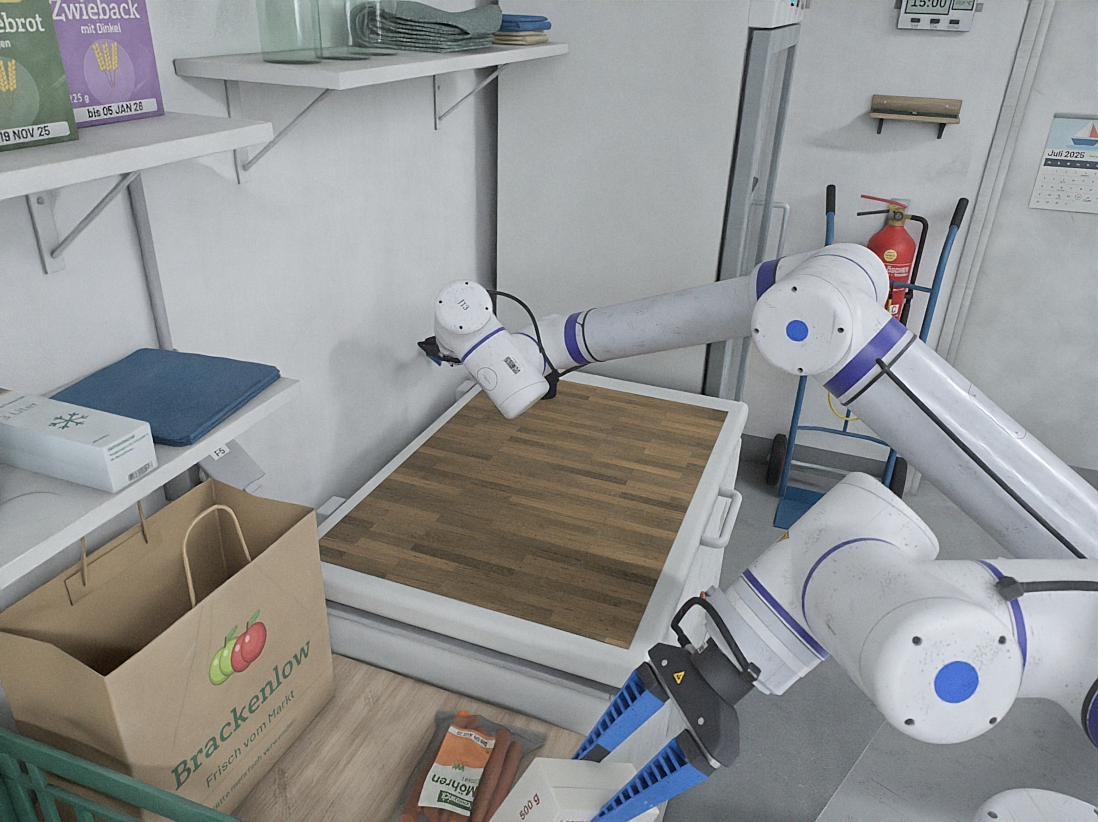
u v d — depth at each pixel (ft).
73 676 2.716
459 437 5.494
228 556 3.812
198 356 3.410
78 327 3.255
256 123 2.846
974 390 3.550
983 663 1.779
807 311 3.548
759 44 5.256
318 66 3.363
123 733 2.711
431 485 4.958
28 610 2.933
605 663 3.736
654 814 2.547
